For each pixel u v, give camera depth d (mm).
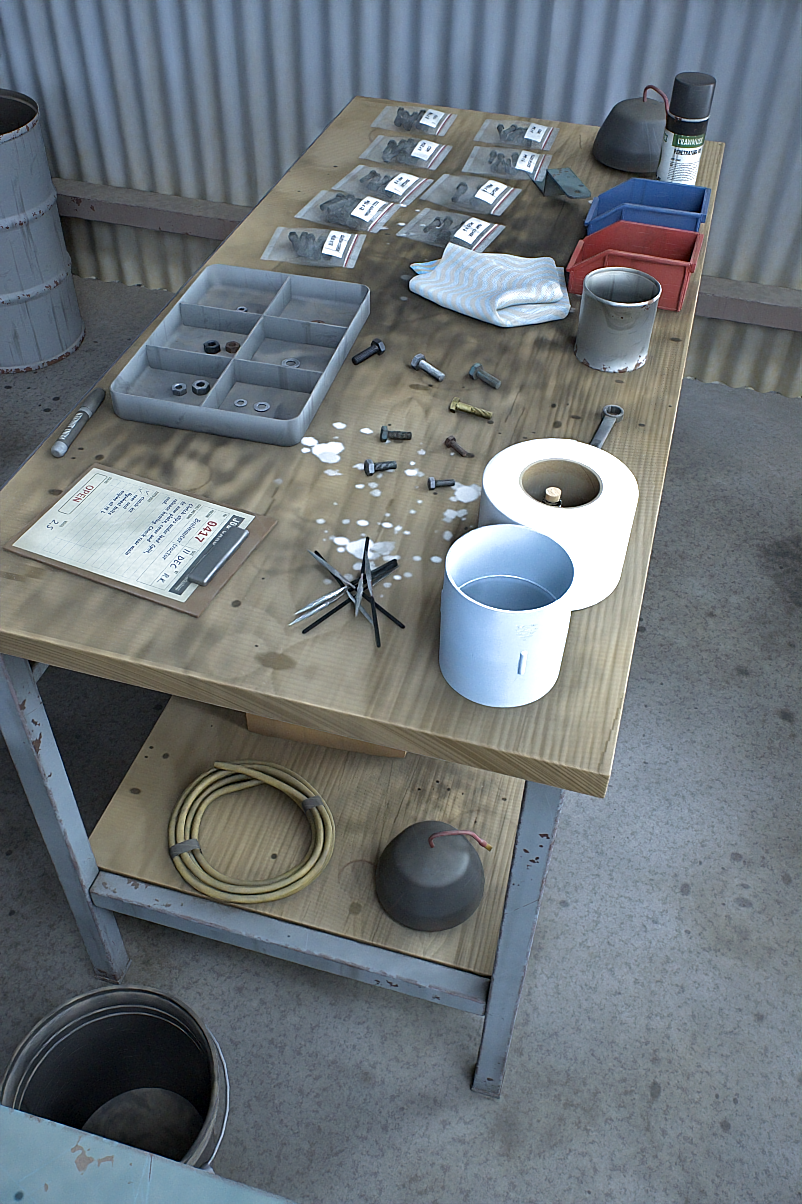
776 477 2640
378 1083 1570
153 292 3225
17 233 2666
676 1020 1649
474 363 1404
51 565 1103
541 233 1679
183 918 1453
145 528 1145
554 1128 1531
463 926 1448
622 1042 1622
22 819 1881
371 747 1637
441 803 1590
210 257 1599
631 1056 1607
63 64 2825
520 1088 1570
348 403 1331
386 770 1631
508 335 1456
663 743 2036
